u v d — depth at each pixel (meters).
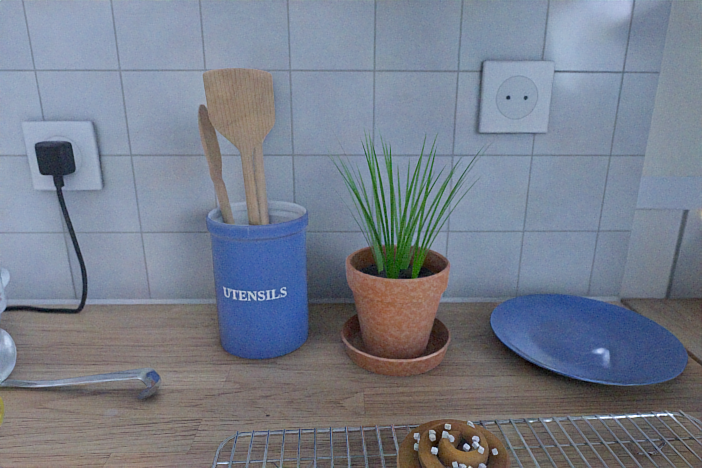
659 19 0.552
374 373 0.488
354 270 0.476
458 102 0.575
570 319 0.587
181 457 0.376
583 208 0.618
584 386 0.467
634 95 0.577
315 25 0.547
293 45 0.553
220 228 0.471
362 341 0.539
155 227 0.614
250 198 0.453
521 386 0.467
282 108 0.574
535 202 0.614
